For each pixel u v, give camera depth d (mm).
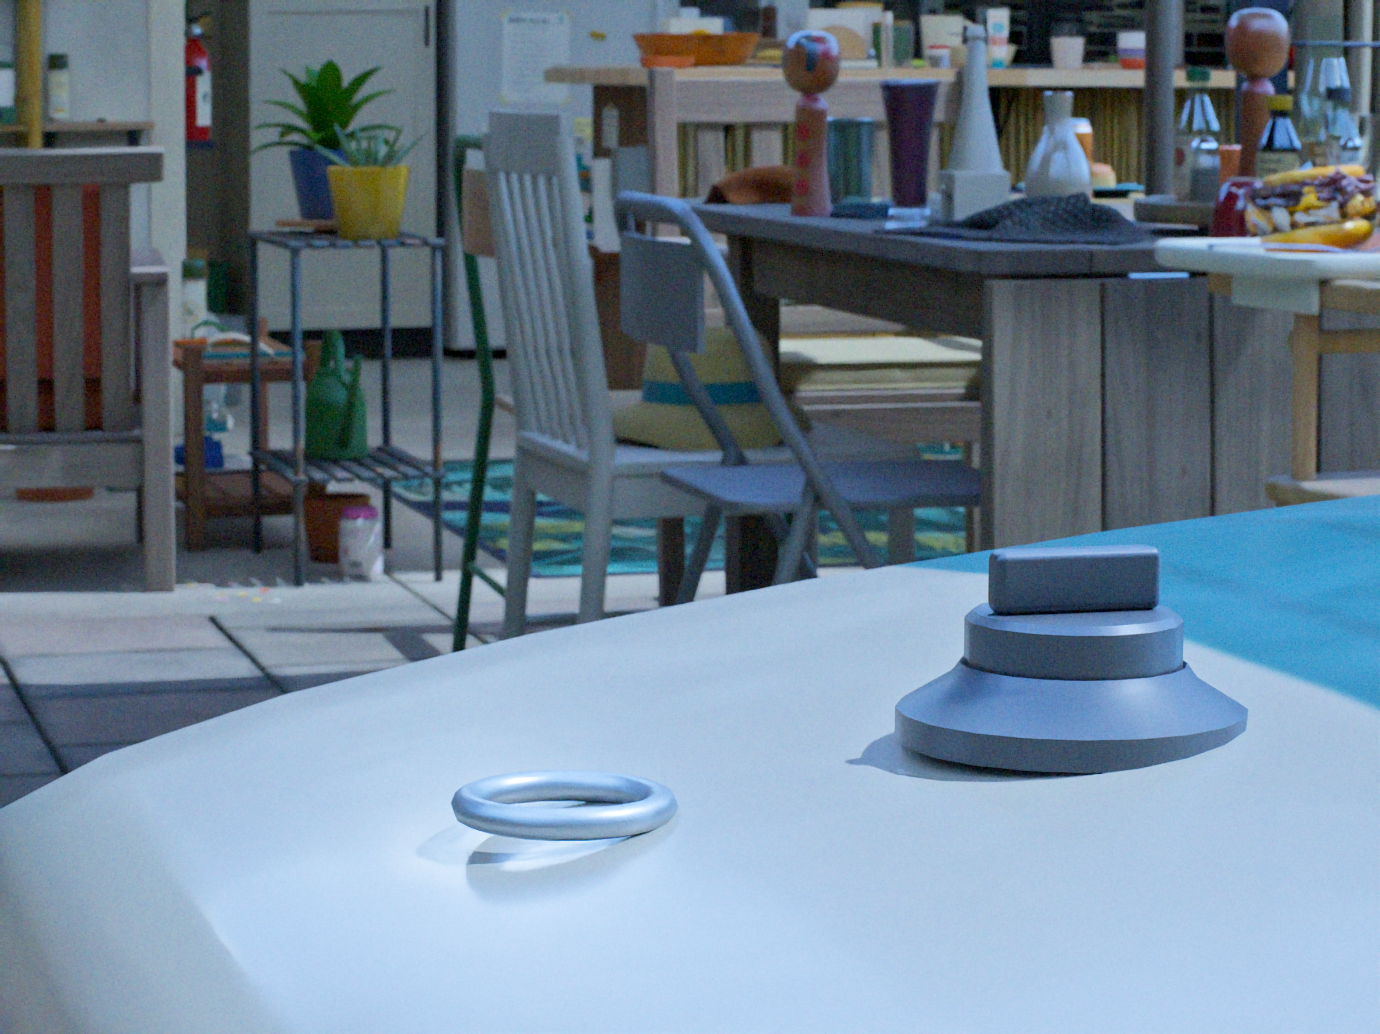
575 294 4497
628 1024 551
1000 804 650
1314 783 642
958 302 4220
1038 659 677
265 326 7800
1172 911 572
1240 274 3182
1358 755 659
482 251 5142
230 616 6289
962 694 683
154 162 6433
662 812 661
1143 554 694
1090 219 4232
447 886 643
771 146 6101
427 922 623
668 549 6064
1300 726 685
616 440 4757
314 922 636
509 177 4717
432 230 11565
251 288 7018
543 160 4532
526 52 11469
